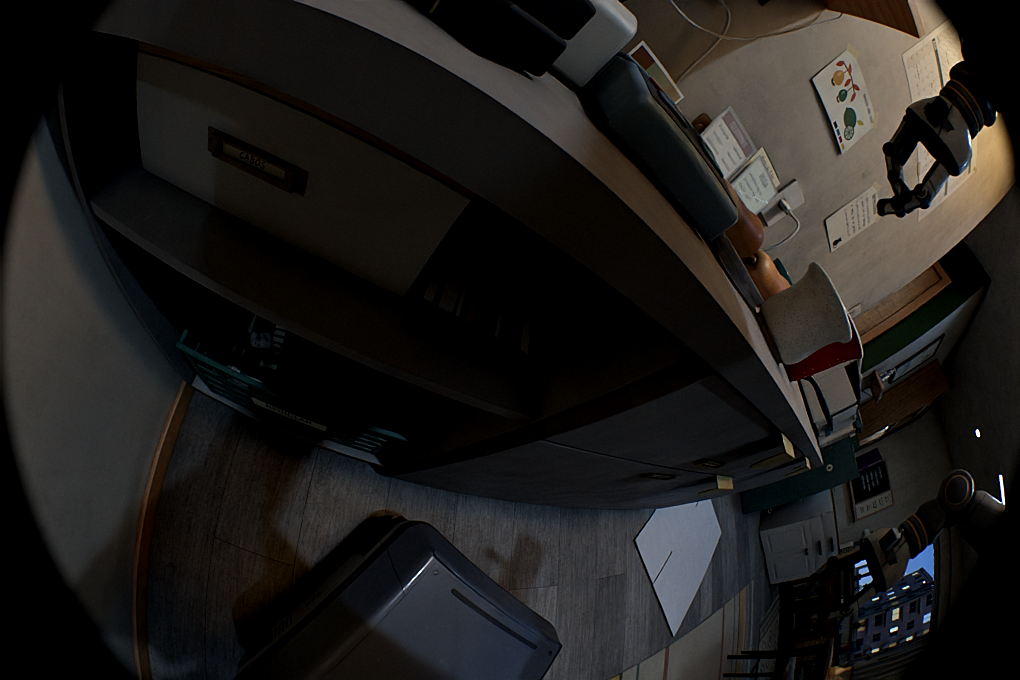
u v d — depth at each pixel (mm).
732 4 245
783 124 386
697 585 1128
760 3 221
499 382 275
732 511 1730
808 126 368
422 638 325
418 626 335
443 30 76
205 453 407
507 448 297
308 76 51
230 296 163
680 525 1262
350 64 51
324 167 153
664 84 356
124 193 98
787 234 586
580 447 279
